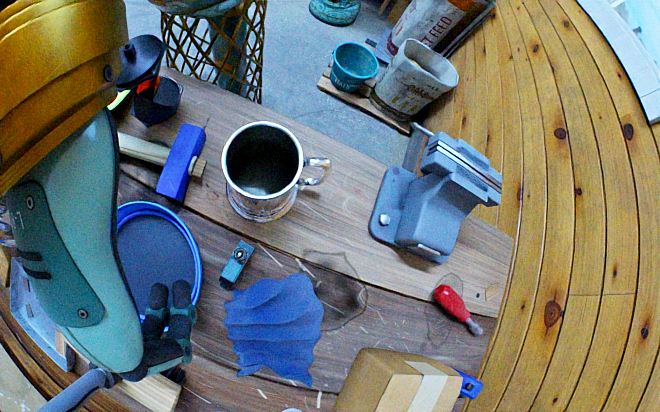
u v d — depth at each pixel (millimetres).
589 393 154
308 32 1521
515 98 704
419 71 1055
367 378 278
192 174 300
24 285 152
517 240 533
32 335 124
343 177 390
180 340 92
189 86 340
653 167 182
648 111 182
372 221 375
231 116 354
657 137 168
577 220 370
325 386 312
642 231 193
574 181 407
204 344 276
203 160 308
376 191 402
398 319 370
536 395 265
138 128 302
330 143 395
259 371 290
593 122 367
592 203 340
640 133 219
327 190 377
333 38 1573
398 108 1384
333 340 333
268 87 1347
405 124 1530
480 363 404
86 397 86
